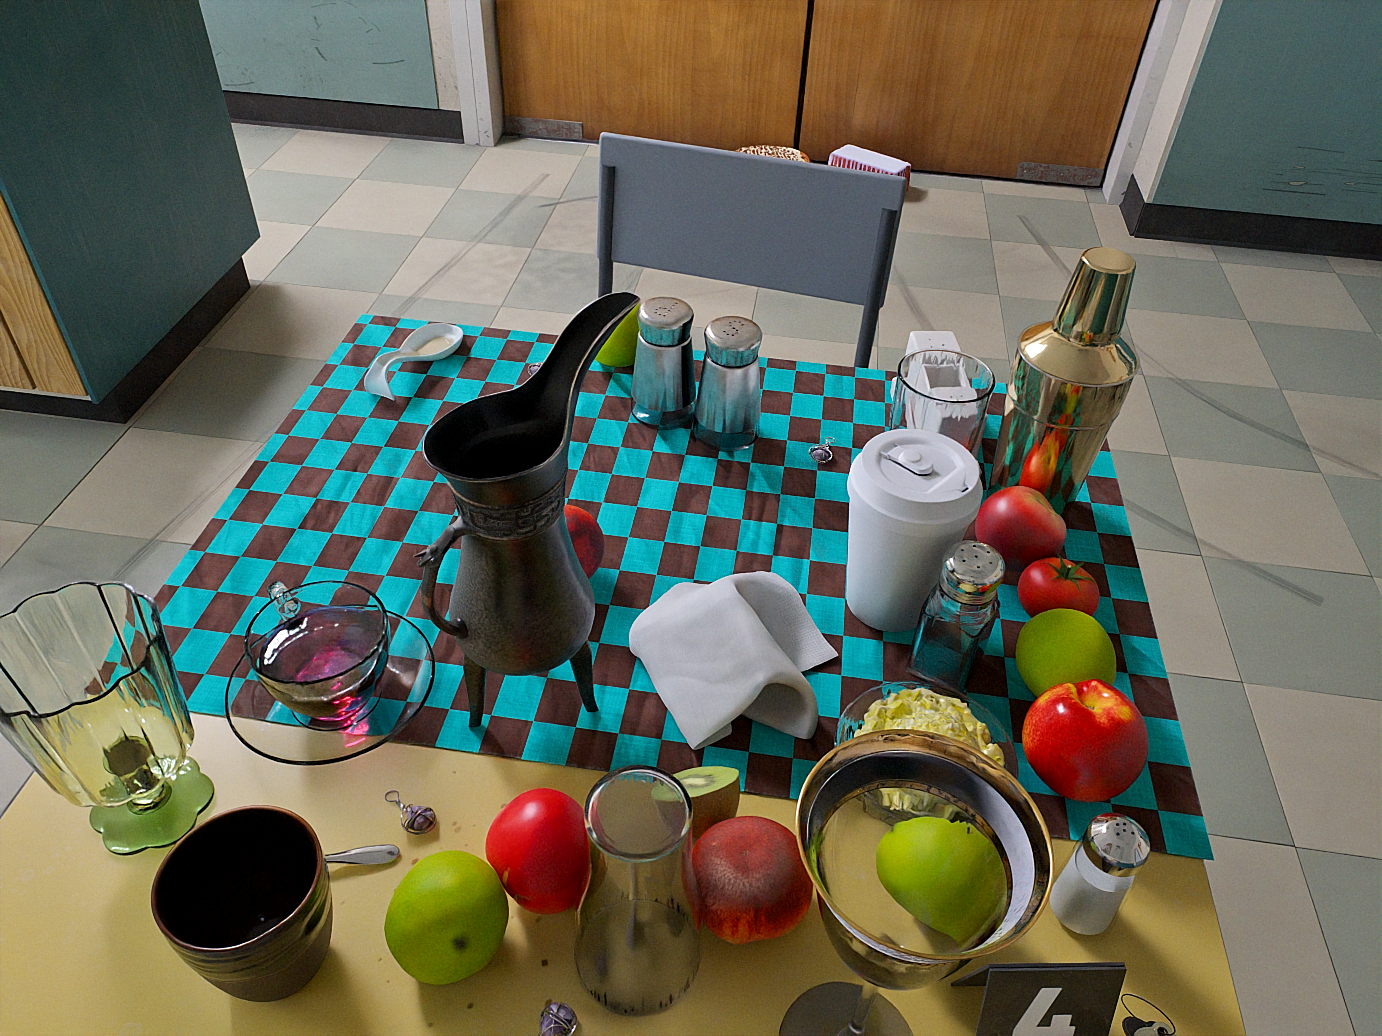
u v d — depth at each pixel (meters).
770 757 0.695
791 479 0.913
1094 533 0.872
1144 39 2.902
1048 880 0.398
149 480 2.019
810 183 1.299
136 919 0.600
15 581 1.809
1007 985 0.525
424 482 0.894
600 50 3.093
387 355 0.981
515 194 3.001
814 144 3.185
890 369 2.387
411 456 0.920
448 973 0.544
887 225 1.293
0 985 0.570
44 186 1.797
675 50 3.062
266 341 2.393
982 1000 0.581
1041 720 0.651
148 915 0.602
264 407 2.205
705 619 0.718
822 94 3.083
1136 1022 0.570
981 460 0.941
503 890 0.575
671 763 0.689
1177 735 0.719
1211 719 1.666
